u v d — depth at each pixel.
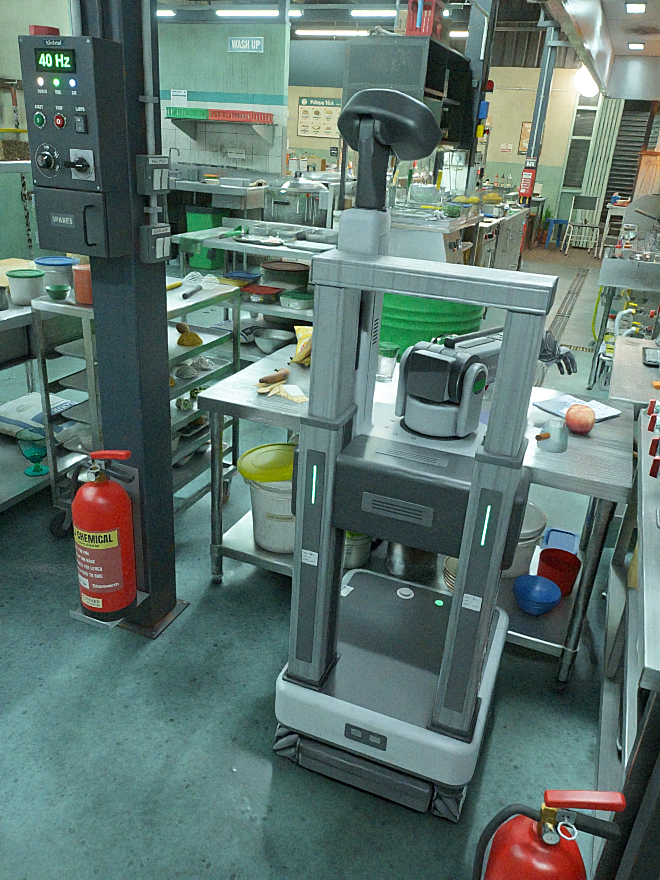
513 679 2.057
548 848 1.129
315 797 1.651
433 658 1.734
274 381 2.211
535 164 8.254
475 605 1.374
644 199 6.798
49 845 1.504
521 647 2.190
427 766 1.526
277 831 1.565
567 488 1.754
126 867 1.470
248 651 2.100
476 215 4.902
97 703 1.878
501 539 1.303
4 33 4.063
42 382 2.363
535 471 1.771
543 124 8.081
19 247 4.494
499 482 1.264
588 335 5.963
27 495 2.493
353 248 1.337
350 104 1.309
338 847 1.539
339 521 1.439
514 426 1.231
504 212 6.355
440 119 4.307
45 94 1.514
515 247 7.230
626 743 1.305
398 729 1.527
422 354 1.479
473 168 4.954
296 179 4.542
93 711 1.852
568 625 1.933
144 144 1.645
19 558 2.472
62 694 1.900
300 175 4.656
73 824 1.552
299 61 9.339
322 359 1.325
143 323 1.787
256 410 2.038
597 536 1.795
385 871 1.495
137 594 2.088
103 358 1.845
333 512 1.436
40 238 1.659
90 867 1.465
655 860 1.083
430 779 1.539
